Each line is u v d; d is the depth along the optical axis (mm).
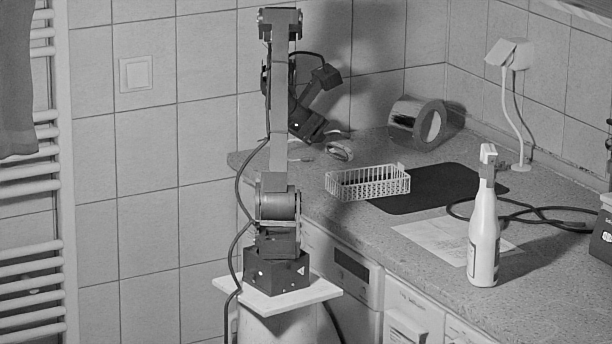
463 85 4012
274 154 3052
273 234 3059
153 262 3817
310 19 3828
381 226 3396
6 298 3652
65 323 3656
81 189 3663
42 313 3615
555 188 3622
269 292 3009
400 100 3818
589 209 3504
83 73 3577
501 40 3756
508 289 3104
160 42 3648
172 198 3789
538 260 3238
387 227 3391
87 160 3648
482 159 3064
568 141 3687
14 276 3645
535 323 2964
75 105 3591
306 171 3702
